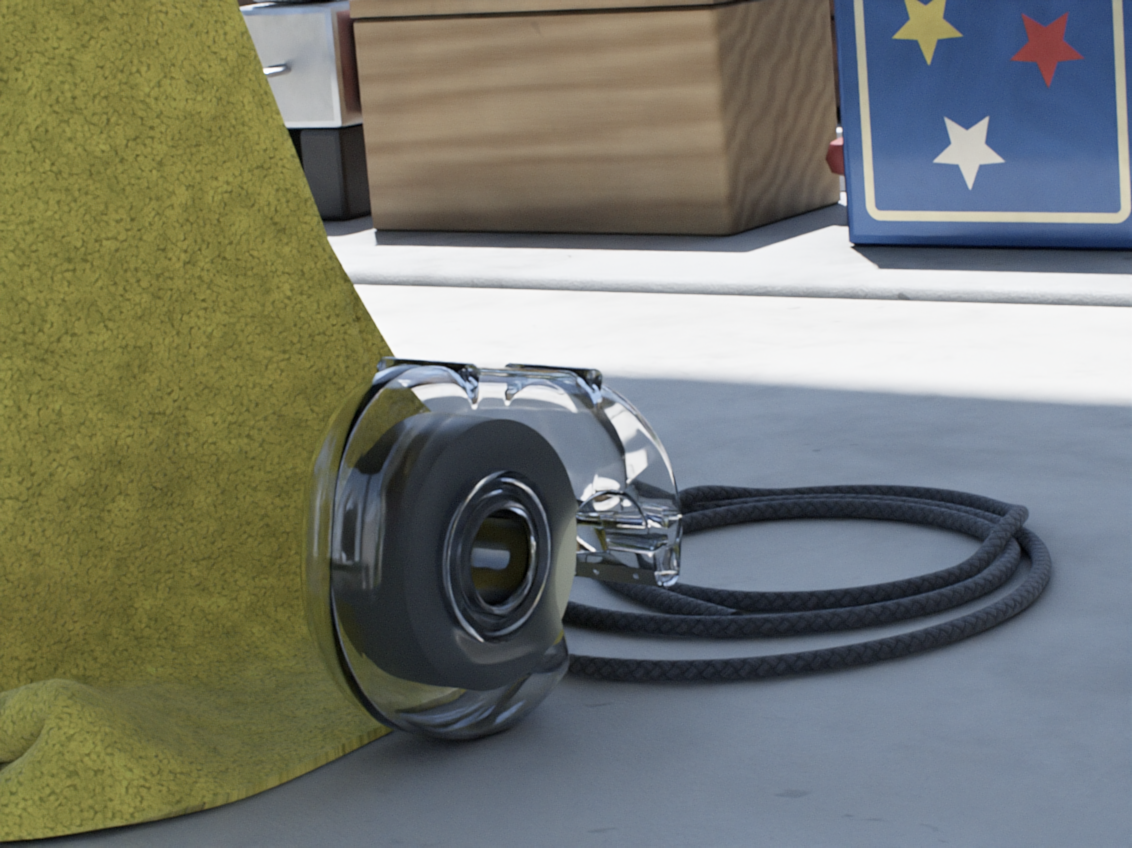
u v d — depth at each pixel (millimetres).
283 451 647
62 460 614
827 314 1057
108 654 638
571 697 620
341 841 543
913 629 650
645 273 1187
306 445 649
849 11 1187
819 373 949
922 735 576
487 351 1040
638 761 575
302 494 654
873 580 693
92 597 634
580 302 1129
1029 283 1087
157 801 561
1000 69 1154
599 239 1294
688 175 1273
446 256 1281
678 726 595
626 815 544
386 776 578
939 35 1166
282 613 664
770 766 565
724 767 567
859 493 768
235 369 634
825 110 1329
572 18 1290
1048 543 714
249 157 628
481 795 562
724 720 596
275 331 637
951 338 991
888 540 729
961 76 1164
